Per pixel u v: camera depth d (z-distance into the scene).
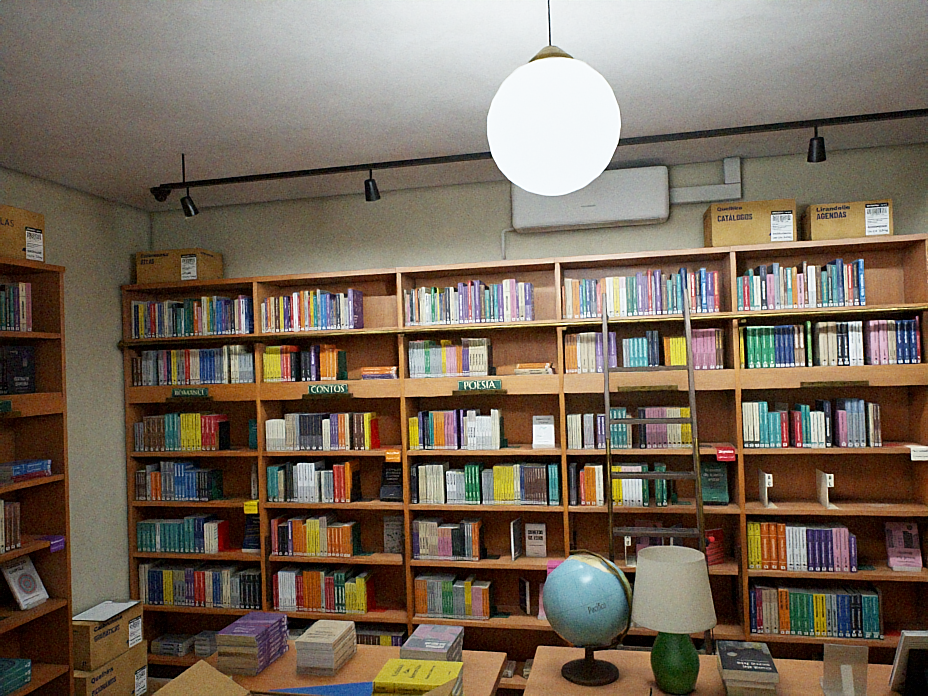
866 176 3.718
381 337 4.285
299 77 2.571
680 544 3.828
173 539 4.299
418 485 4.006
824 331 3.514
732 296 3.576
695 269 3.891
